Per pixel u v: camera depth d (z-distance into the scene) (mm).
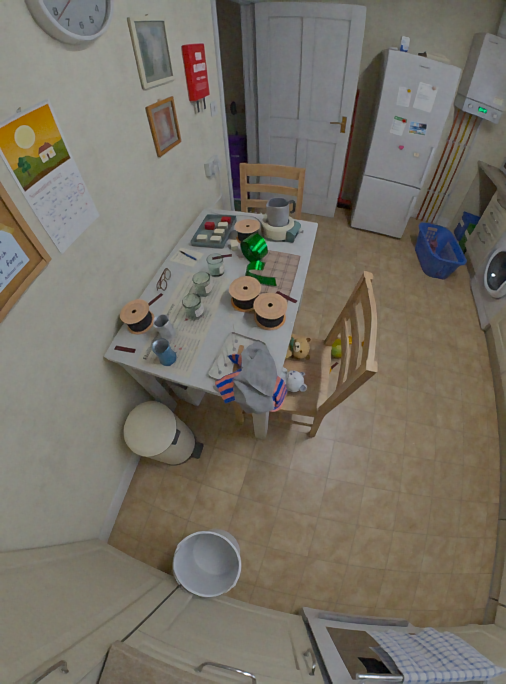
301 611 950
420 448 1417
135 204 966
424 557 1073
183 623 632
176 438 1137
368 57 1510
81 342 880
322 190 2434
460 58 1190
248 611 860
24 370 653
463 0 796
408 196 2022
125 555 1033
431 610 892
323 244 2422
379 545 1150
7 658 205
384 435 1483
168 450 1151
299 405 1161
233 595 1058
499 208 1627
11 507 608
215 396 1674
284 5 1095
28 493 686
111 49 525
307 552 1169
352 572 1087
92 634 405
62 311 763
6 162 426
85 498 1006
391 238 2477
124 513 1292
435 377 1659
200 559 1162
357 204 2282
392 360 1750
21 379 645
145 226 1075
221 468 1436
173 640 514
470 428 1442
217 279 1179
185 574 978
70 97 503
